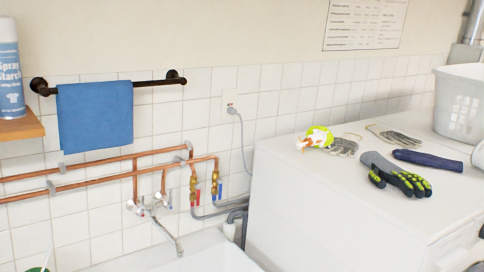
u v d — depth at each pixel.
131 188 1.371
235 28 1.400
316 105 1.796
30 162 1.143
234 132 1.562
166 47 1.270
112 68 1.190
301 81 1.688
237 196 1.695
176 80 1.243
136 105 1.279
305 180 1.320
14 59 0.936
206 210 1.615
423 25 2.083
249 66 1.494
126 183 1.353
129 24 1.176
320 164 1.350
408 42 2.054
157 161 1.396
